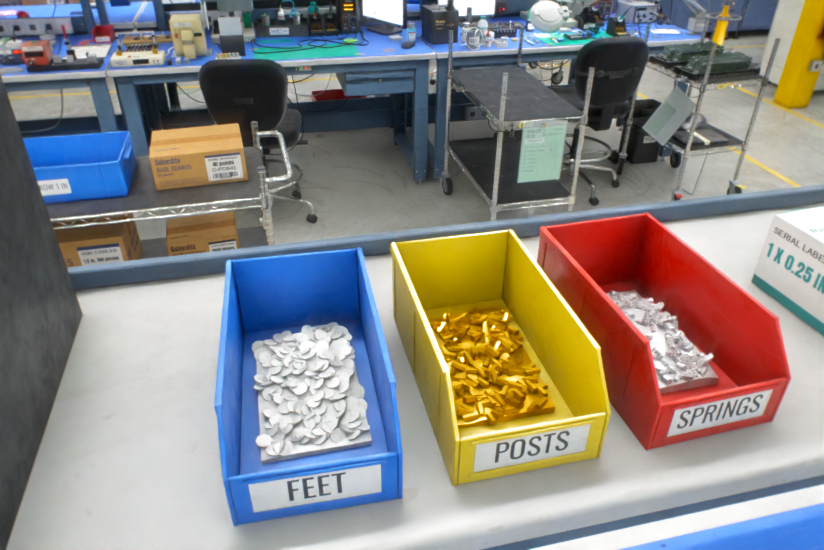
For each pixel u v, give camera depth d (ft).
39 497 1.329
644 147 14.941
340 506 1.307
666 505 1.383
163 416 1.523
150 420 1.512
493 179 11.606
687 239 2.254
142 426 1.496
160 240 8.381
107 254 7.223
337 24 13.850
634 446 1.456
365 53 12.353
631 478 1.381
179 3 13.904
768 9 25.299
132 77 11.489
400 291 1.691
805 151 15.884
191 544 1.240
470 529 1.277
